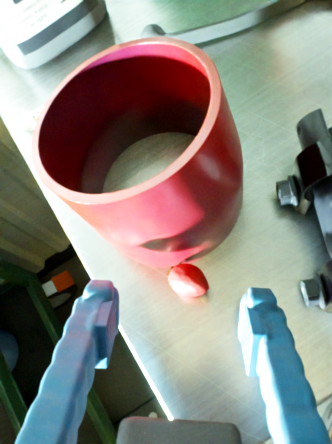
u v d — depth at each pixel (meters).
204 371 0.279
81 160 0.287
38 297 1.013
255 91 0.335
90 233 0.320
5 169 0.813
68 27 0.352
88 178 0.299
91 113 0.283
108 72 0.269
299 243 0.294
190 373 0.280
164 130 0.333
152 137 0.337
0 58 0.384
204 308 0.291
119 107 0.293
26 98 0.367
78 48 0.374
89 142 0.292
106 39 0.372
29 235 1.072
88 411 0.954
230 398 0.272
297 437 0.153
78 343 0.200
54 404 0.163
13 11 0.313
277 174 0.312
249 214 0.306
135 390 1.141
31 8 0.319
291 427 0.157
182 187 0.211
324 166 0.247
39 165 0.234
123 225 0.228
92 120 0.286
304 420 0.161
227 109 0.225
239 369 0.276
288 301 0.284
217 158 0.219
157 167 0.328
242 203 0.309
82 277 1.258
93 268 0.312
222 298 0.291
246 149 0.321
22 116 0.355
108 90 0.279
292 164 0.312
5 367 0.681
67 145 0.273
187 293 0.275
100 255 0.314
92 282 0.238
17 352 1.013
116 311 0.244
